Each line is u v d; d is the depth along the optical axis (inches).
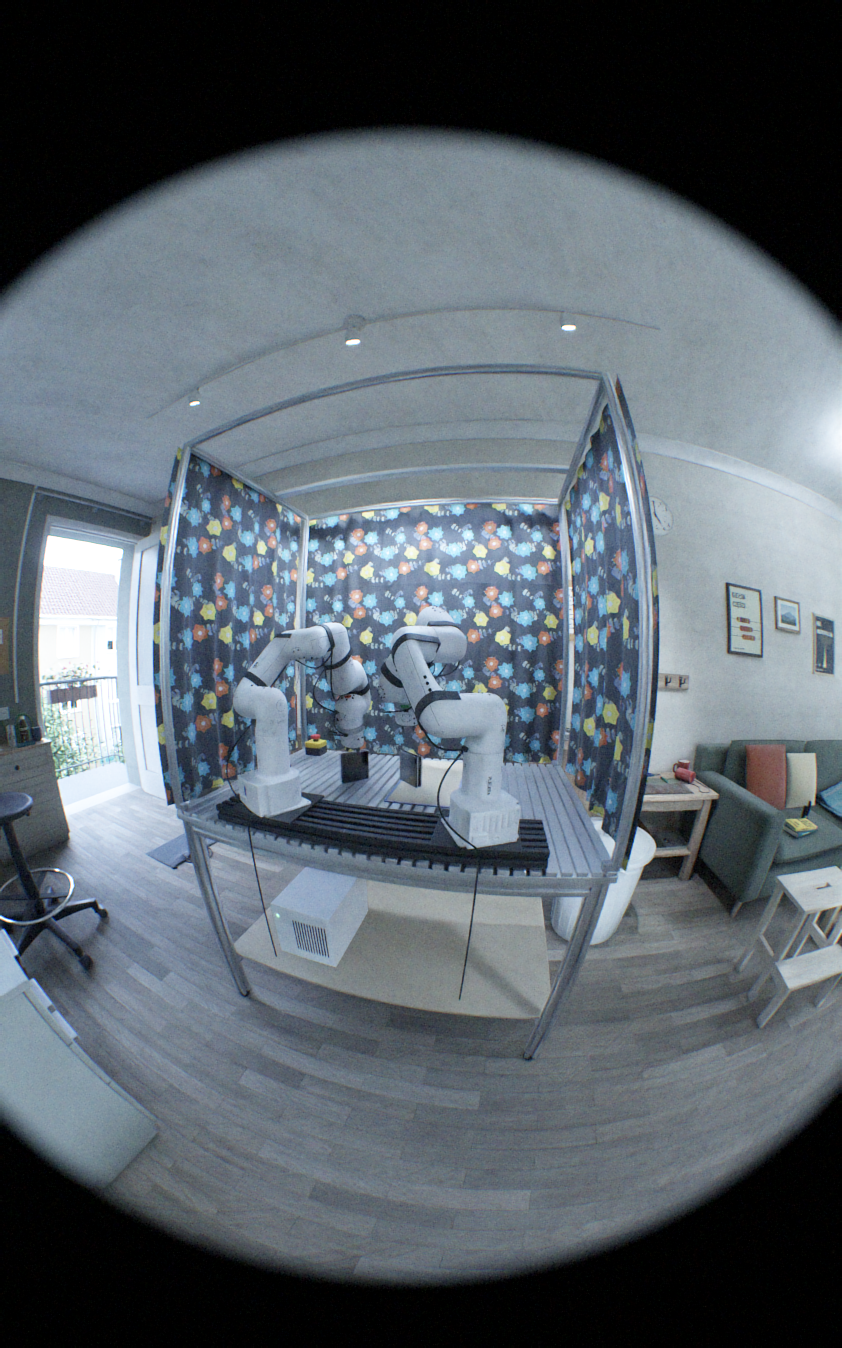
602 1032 28.97
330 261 21.34
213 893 35.04
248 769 46.38
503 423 67.51
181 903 55.45
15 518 46.38
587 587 37.64
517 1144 15.32
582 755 40.34
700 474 58.21
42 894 33.12
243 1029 30.92
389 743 58.62
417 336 40.55
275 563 50.05
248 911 57.50
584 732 39.95
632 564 24.19
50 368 19.13
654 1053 22.32
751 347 15.93
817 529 46.65
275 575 50.64
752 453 44.92
